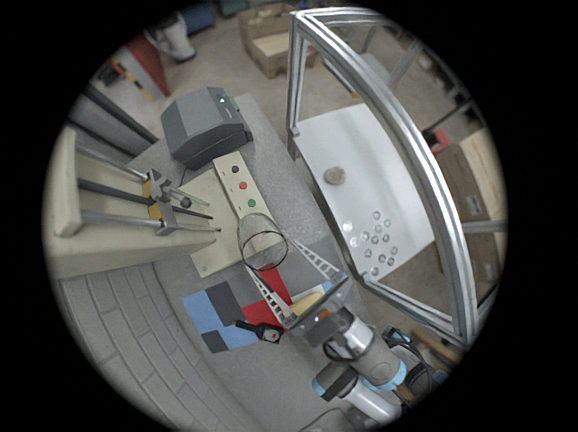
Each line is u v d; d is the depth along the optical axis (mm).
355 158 790
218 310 579
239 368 559
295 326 243
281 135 1561
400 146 244
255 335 568
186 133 436
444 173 989
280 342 565
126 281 440
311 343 166
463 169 808
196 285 591
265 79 1627
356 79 255
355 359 149
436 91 1571
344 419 514
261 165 616
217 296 583
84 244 117
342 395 235
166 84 1608
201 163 590
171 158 633
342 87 1593
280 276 582
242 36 1422
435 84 1582
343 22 278
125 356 293
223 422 399
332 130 805
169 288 593
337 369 264
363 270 750
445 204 217
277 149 619
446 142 1106
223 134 500
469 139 754
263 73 1637
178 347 492
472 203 827
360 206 772
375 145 793
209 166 623
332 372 266
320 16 255
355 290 572
